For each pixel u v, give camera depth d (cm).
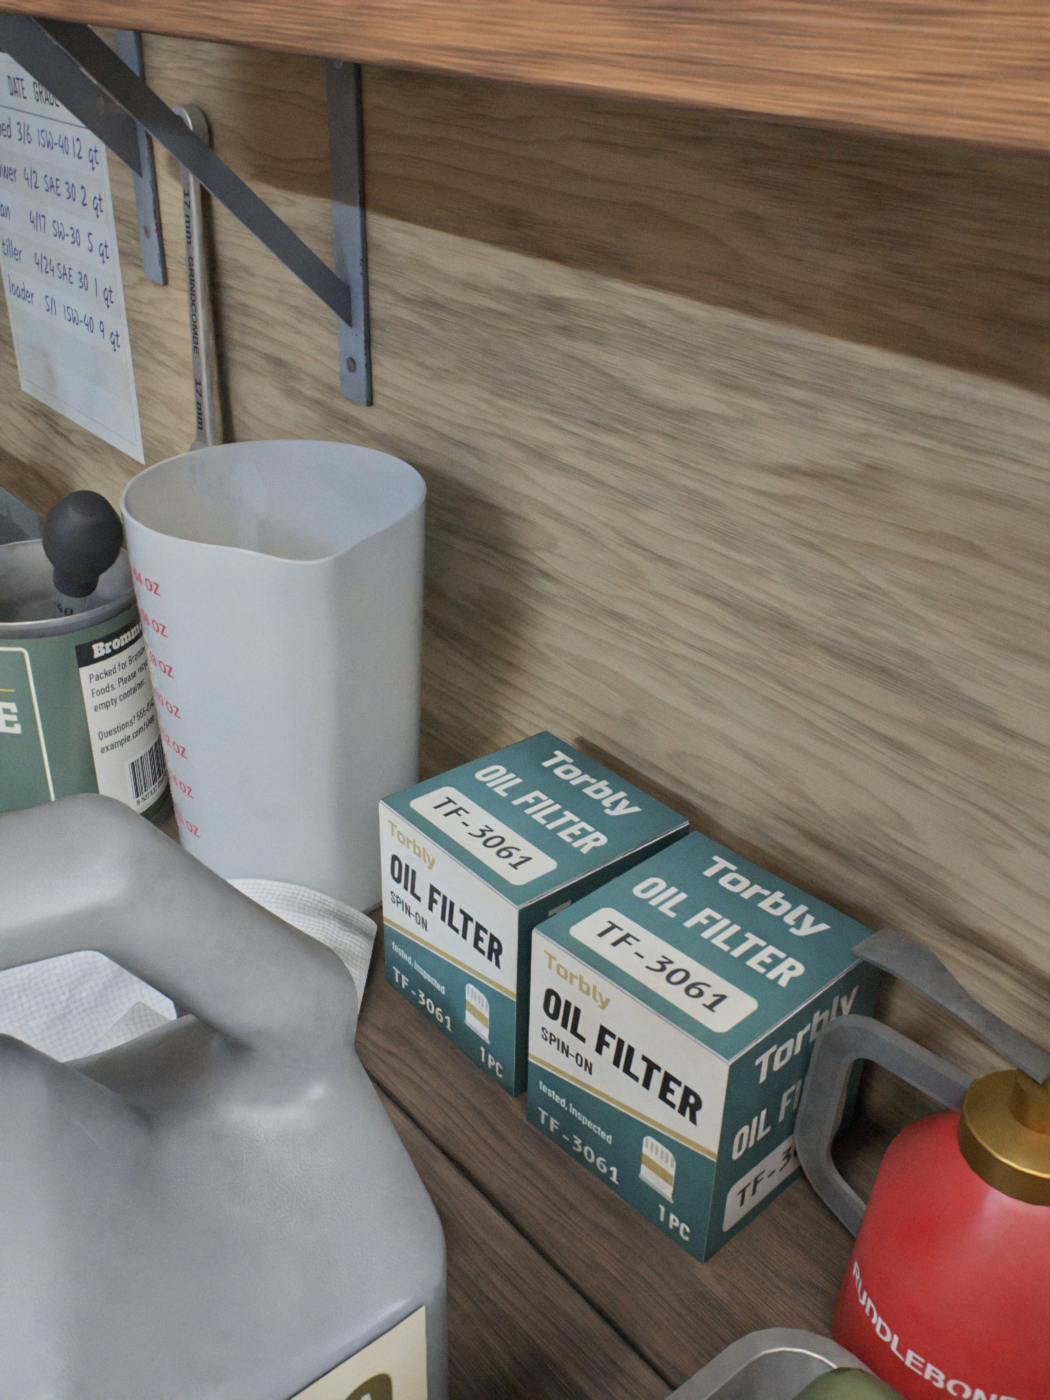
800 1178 51.5
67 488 105.4
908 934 50.3
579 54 19.9
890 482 44.7
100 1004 53.3
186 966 27.5
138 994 53.9
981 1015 40.1
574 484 57.3
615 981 46.4
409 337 63.4
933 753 46.7
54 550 57.4
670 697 56.7
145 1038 35.6
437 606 68.8
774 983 46.5
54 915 24.8
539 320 55.9
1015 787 44.5
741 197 45.8
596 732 61.5
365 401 67.4
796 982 46.6
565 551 59.2
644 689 57.9
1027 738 43.6
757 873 52.0
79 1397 24.4
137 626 65.7
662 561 54.5
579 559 58.6
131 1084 32.2
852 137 41.8
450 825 54.4
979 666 44.2
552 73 20.4
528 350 57.0
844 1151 52.7
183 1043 33.7
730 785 55.5
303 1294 29.1
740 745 54.3
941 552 43.9
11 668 62.3
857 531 46.4
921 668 46.0
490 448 61.2
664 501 53.4
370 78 59.7
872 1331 42.1
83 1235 25.9
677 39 18.4
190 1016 36.5
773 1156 48.9
